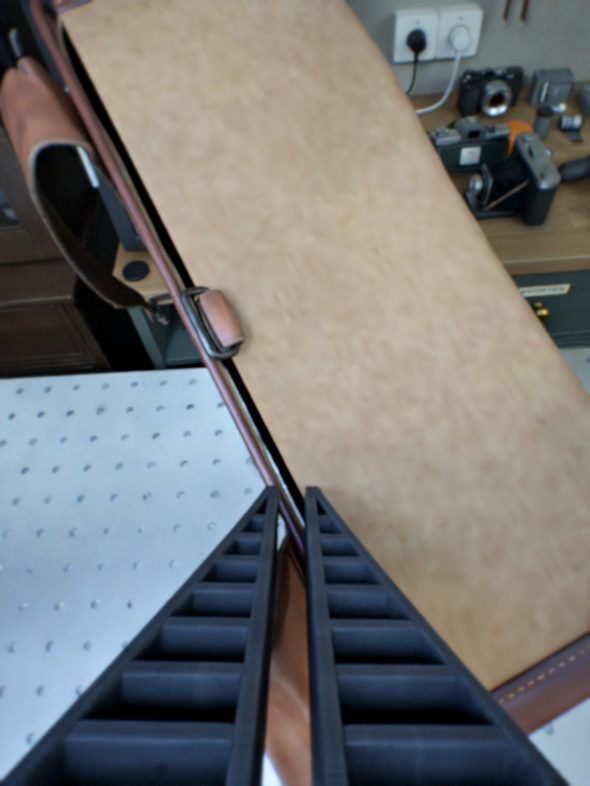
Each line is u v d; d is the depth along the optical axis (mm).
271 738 131
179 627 89
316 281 187
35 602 739
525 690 160
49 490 833
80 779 66
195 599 102
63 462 859
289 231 189
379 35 1115
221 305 175
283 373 179
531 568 168
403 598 99
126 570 756
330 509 144
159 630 89
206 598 102
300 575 169
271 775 612
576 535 171
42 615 729
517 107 1161
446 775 66
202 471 833
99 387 937
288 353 181
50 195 998
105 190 855
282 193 190
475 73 1114
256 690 74
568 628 166
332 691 74
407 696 78
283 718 128
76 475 844
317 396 177
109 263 1279
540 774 61
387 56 1150
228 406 174
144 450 861
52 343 1156
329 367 180
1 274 1065
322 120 194
